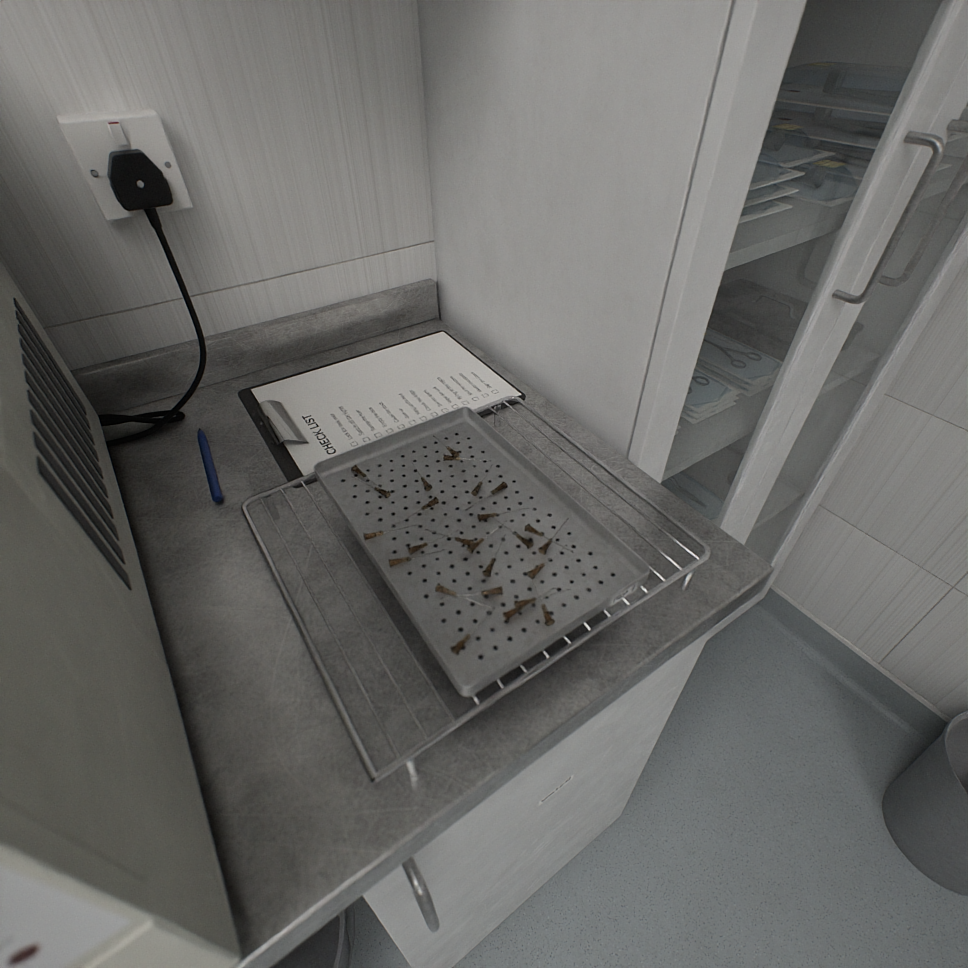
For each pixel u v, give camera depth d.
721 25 0.387
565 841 0.871
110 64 0.540
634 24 0.439
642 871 1.094
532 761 0.418
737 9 0.377
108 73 0.543
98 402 0.682
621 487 0.596
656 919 1.041
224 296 0.711
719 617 0.499
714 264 0.501
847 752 1.259
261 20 0.584
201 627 0.470
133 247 0.629
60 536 0.315
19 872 0.162
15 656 0.204
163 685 0.383
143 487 0.599
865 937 1.027
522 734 0.402
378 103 0.687
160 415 0.681
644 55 0.441
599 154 0.514
